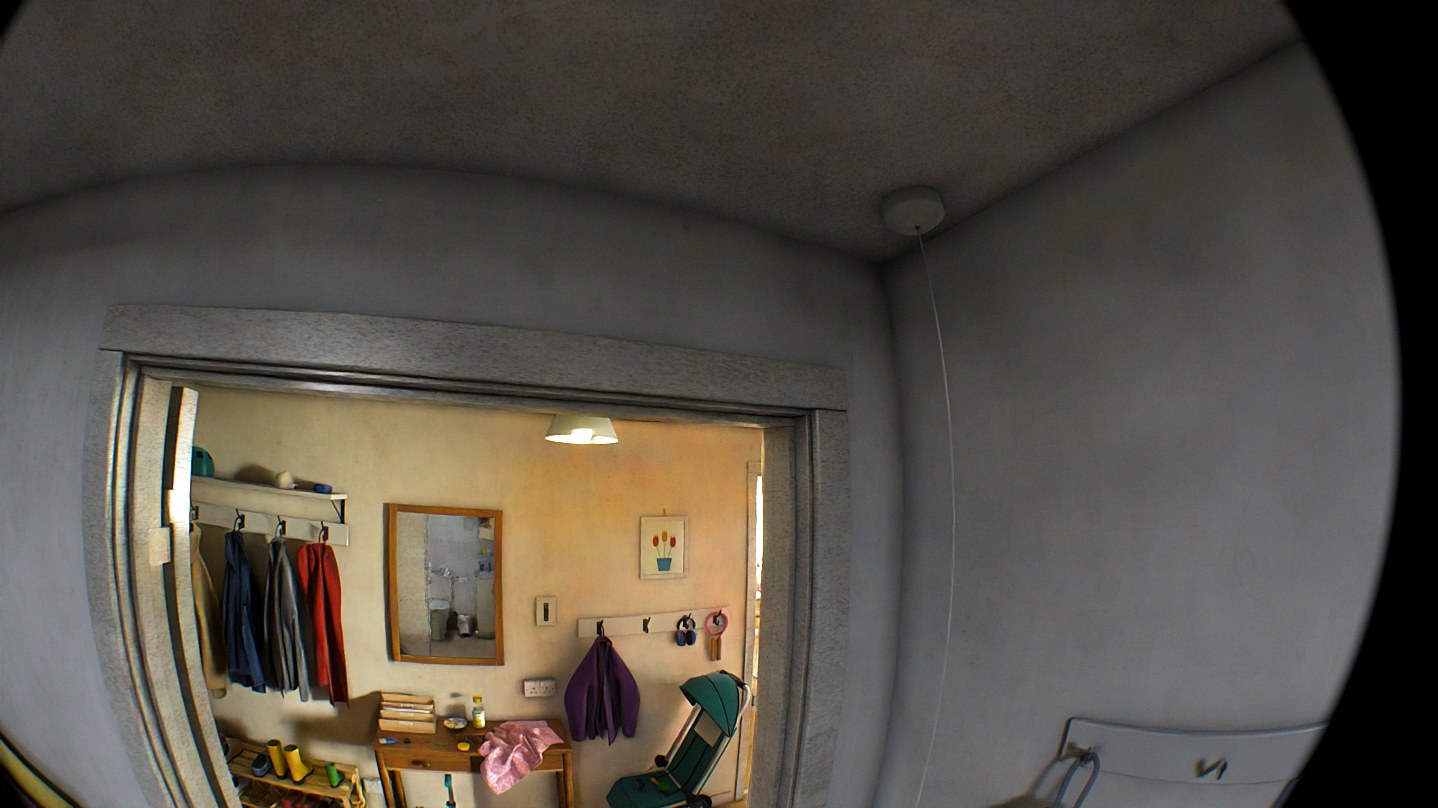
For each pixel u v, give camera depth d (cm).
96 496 24.3
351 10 23.3
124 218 29.8
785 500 59.2
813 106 38.1
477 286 47.0
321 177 42.1
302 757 135.2
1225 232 17.5
